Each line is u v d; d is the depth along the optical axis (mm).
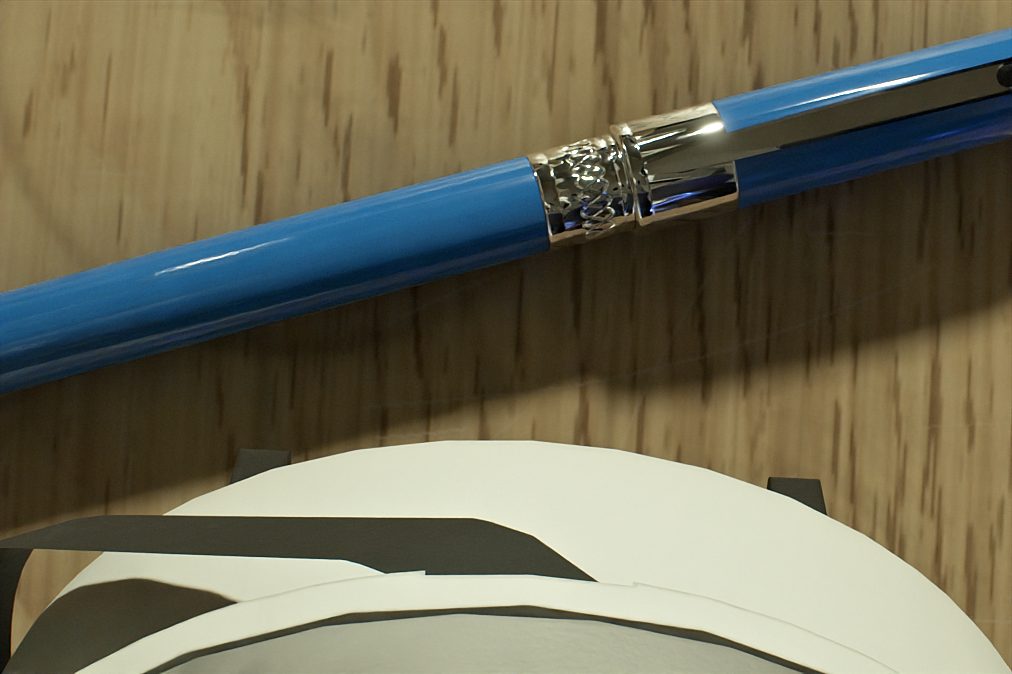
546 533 159
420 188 292
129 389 294
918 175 312
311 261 287
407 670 117
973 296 311
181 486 294
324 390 298
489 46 304
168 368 295
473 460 170
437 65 303
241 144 299
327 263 288
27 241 293
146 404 294
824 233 309
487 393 301
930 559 307
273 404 296
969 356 311
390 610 122
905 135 300
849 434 307
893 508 307
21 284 293
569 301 303
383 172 301
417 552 131
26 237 293
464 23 304
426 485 165
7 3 296
